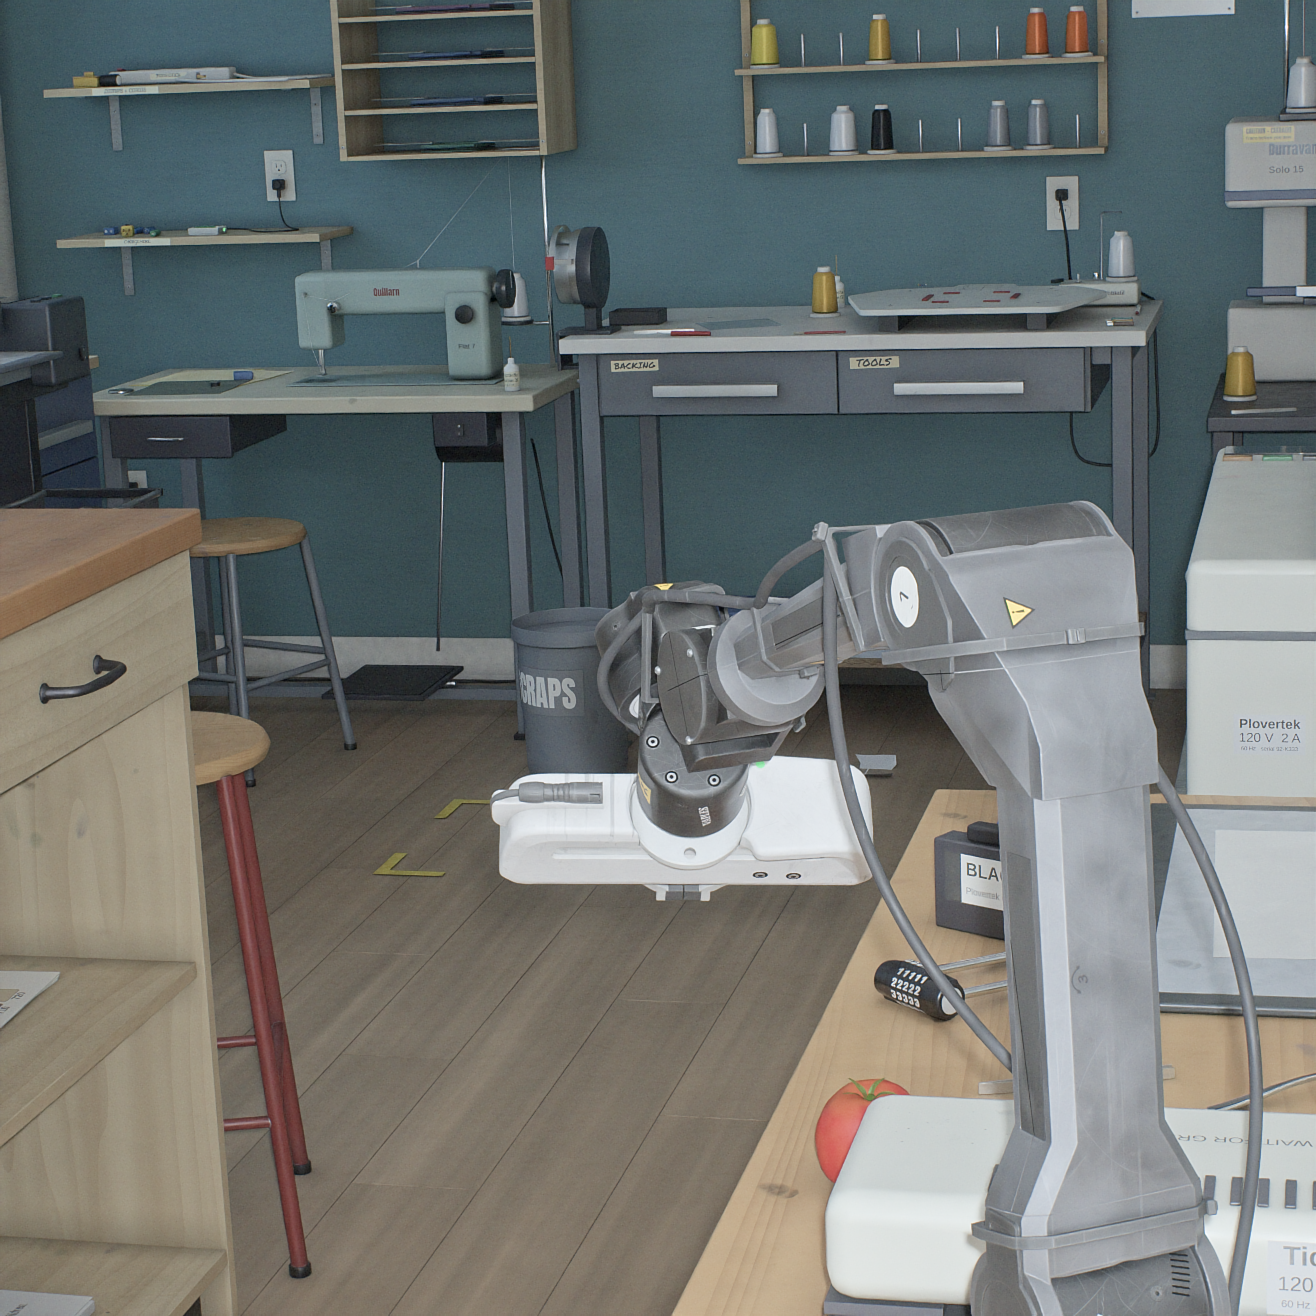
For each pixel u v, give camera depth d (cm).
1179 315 617.7
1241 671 239.5
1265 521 255.1
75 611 288.9
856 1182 129.9
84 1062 299.0
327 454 670.0
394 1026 440.8
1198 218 612.1
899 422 637.0
